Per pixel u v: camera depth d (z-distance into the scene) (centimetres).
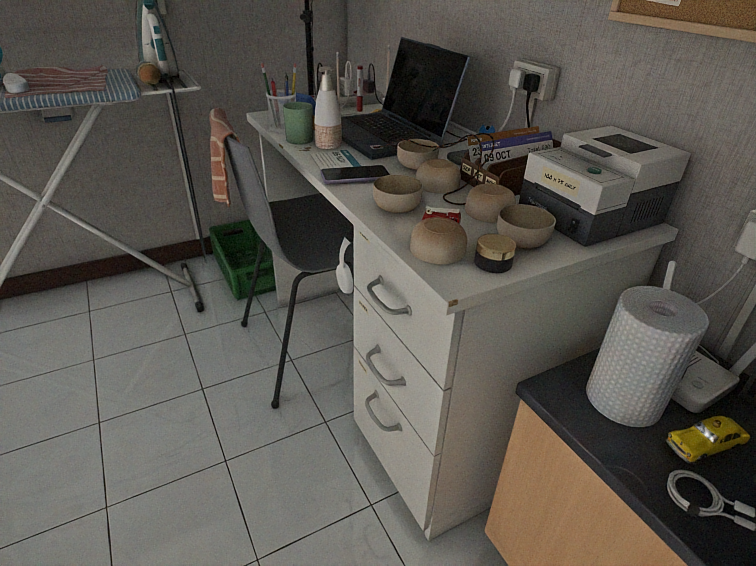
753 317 91.9
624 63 101.9
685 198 97.7
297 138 130.1
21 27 156.6
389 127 140.7
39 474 132.1
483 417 100.8
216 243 205.3
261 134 144.5
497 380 95.8
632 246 91.7
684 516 68.7
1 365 164.9
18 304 192.2
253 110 203.8
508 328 88.3
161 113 188.2
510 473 99.7
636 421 80.4
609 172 87.6
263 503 127.0
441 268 82.7
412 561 116.0
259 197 119.0
